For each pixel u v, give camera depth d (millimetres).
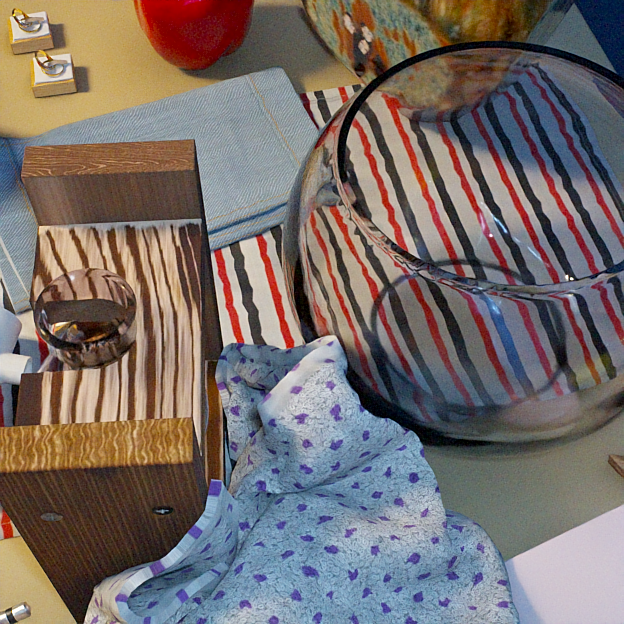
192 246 426
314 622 382
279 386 415
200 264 421
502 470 517
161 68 686
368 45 577
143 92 673
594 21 1113
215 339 516
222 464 497
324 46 700
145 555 402
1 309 536
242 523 434
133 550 396
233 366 517
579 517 502
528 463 519
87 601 442
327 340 432
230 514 389
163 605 376
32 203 420
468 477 514
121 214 430
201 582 385
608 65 690
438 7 517
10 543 492
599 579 433
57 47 697
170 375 390
